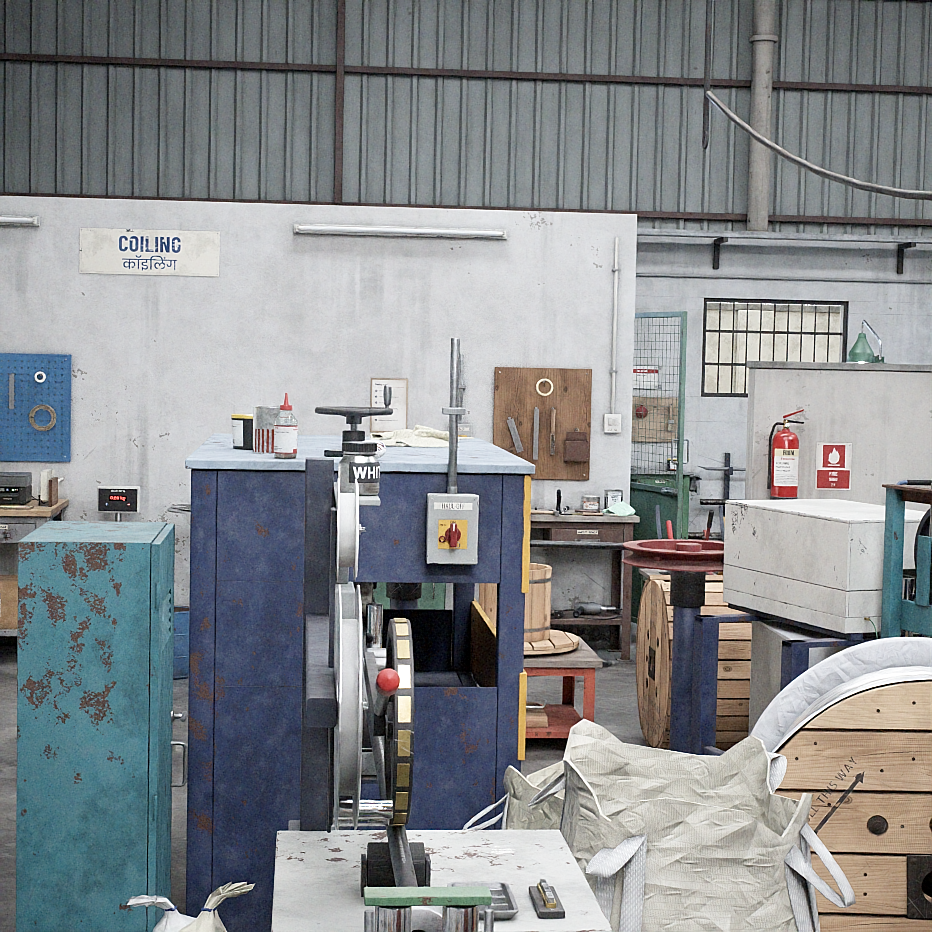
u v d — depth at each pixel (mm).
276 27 14393
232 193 14442
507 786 4547
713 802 4177
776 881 3738
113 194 14343
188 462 4719
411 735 2664
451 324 10652
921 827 4332
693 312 14579
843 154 14885
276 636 4783
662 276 14523
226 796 4797
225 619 4768
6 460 10441
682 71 14703
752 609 6775
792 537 6475
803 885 3778
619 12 14640
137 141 14320
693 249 14547
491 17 14518
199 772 4788
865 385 9935
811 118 14841
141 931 4222
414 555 4804
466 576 4820
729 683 7657
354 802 2442
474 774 4856
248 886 3658
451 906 2133
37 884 4192
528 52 14591
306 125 14463
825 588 6282
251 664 4781
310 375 10594
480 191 14626
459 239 10625
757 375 9875
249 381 10563
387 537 4794
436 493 4782
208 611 4763
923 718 4316
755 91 14570
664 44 14668
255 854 4814
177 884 5911
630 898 3688
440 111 14528
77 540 4180
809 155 14859
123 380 10495
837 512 6457
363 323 10604
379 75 14492
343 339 10599
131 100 14323
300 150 14471
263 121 14402
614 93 14656
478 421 10703
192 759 4784
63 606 4158
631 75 14681
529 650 7963
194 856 4800
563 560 10803
